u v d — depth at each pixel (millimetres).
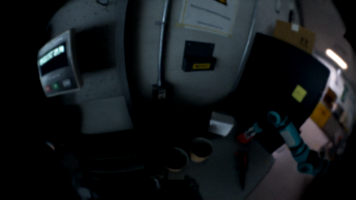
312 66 262
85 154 104
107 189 133
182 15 318
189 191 80
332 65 1209
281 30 431
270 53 476
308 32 261
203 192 267
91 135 161
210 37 434
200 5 322
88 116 286
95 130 336
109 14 168
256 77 590
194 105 641
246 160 402
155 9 260
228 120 504
